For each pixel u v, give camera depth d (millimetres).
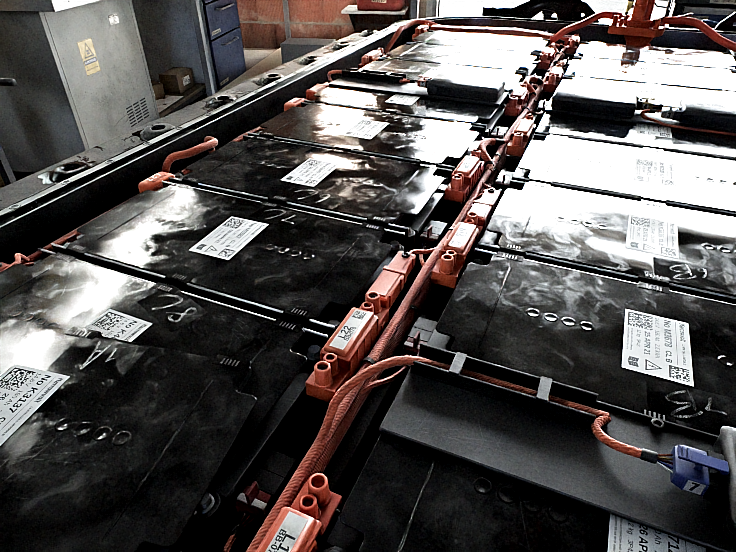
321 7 4893
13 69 2309
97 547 284
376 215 603
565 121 858
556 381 392
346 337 421
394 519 304
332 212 613
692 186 659
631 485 316
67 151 2511
